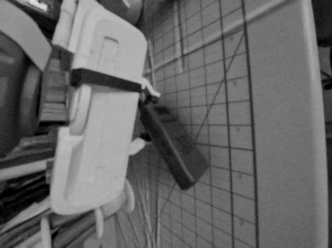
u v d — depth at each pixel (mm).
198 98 161
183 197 178
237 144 129
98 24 106
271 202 109
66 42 100
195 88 163
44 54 83
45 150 5931
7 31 58
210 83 149
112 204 242
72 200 98
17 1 6070
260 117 115
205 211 154
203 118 156
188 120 171
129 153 151
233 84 132
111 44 119
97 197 116
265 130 113
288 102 102
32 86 71
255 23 117
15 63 60
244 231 124
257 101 117
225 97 137
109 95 120
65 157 88
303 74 95
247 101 123
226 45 136
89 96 96
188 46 171
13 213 2743
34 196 3400
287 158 102
